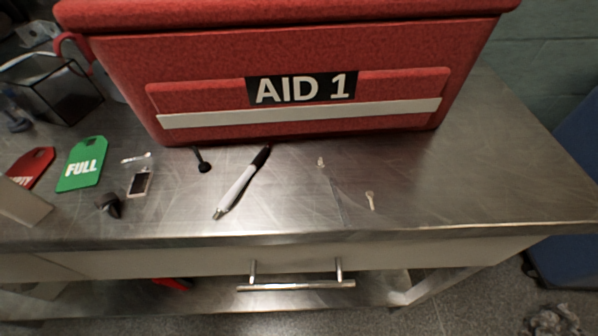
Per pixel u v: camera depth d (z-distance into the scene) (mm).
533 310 1024
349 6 243
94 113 425
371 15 251
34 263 362
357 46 274
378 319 1010
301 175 339
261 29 255
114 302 856
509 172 339
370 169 345
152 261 371
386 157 358
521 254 1164
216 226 295
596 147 800
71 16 230
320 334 981
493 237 338
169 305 848
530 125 395
